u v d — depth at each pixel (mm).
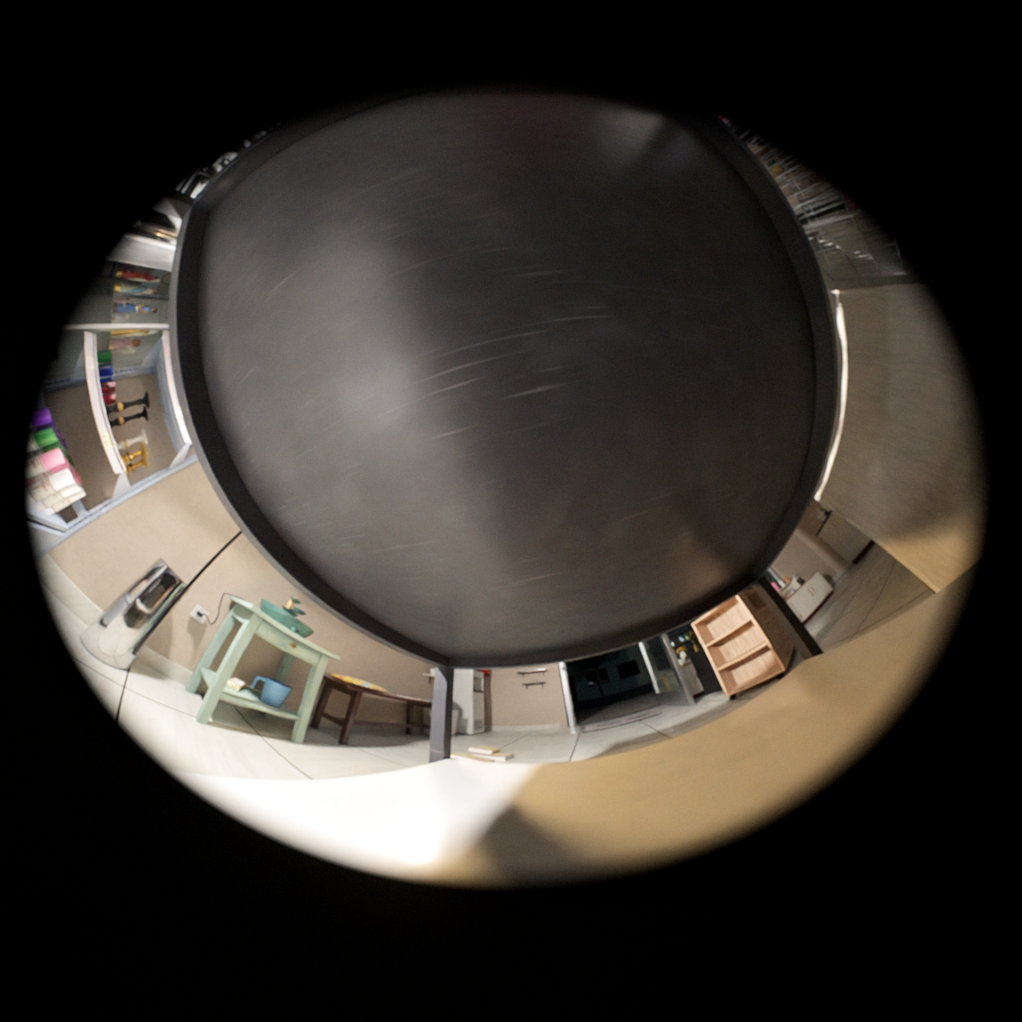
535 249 98
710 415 183
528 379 171
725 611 874
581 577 300
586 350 157
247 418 154
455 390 173
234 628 308
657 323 136
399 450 197
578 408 184
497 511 233
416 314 133
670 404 179
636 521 251
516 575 288
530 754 376
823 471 218
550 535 253
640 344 150
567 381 172
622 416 187
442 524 240
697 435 196
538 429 193
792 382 137
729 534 293
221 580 387
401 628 408
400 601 331
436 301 128
